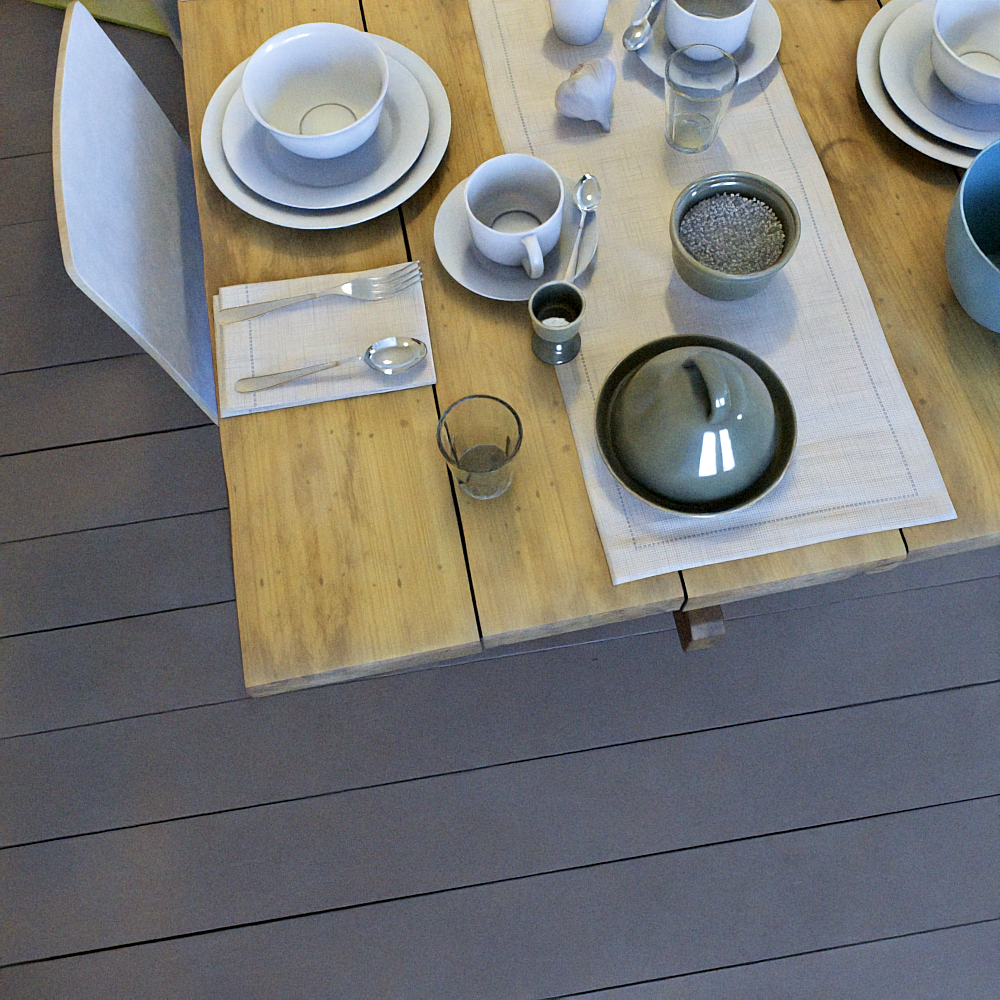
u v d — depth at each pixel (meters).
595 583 0.818
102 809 1.487
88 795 1.495
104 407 1.737
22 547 1.644
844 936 1.403
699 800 1.475
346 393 0.881
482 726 1.521
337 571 0.826
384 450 0.866
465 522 0.840
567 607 0.810
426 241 0.946
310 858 1.456
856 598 1.585
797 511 0.837
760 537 0.829
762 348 0.895
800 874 1.435
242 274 0.936
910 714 1.515
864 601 1.582
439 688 1.544
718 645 1.561
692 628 1.207
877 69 0.988
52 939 1.422
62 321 1.803
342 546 0.834
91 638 1.584
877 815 1.474
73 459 1.701
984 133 0.953
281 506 0.848
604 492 0.846
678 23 0.965
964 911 1.412
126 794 1.494
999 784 1.475
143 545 1.641
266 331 0.907
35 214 1.893
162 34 2.050
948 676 1.536
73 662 1.570
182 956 1.410
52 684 1.558
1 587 1.619
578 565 0.824
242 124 0.972
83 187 0.922
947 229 0.837
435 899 1.432
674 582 0.817
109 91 1.010
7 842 1.472
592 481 0.850
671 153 0.978
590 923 1.416
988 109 0.974
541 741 1.511
